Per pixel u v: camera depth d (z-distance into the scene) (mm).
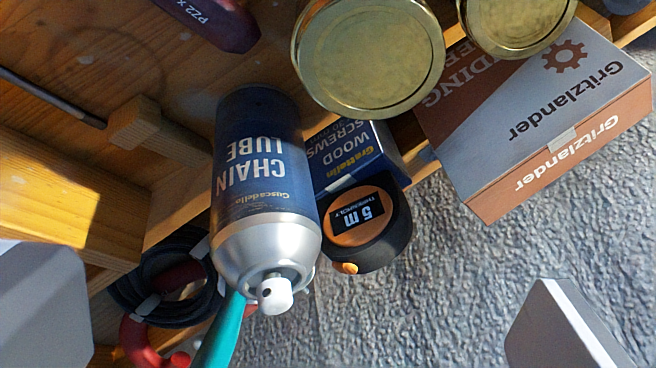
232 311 246
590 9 405
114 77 214
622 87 260
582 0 427
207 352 217
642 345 301
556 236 375
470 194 248
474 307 358
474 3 222
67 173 217
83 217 212
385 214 270
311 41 188
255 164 207
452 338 347
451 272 384
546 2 249
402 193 304
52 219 195
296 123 263
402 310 376
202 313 348
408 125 387
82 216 211
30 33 181
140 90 226
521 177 262
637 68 265
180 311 345
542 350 67
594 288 339
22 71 188
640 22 442
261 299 173
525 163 254
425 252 406
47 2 177
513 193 270
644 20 442
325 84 208
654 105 428
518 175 258
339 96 217
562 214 385
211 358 212
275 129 236
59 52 192
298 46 186
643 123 420
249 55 249
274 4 237
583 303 69
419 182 460
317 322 393
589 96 264
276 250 182
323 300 406
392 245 273
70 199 210
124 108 221
